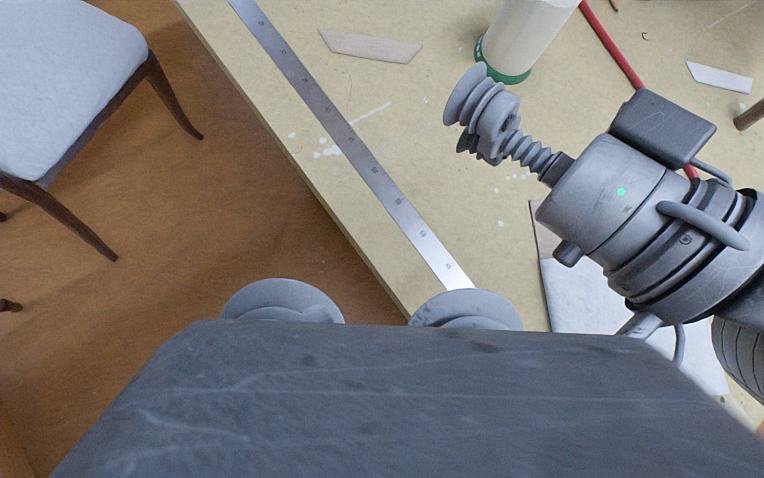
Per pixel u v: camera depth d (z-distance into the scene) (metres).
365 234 0.437
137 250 1.137
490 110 0.163
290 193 1.270
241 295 0.090
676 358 0.155
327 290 1.209
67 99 0.743
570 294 0.451
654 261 0.147
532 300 0.454
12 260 1.070
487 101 0.165
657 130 0.159
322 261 1.230
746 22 0.666
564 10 0.420
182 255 1.157
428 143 0.484
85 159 1.178
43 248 1.093
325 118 0.465
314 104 0.468
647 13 0.625
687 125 0.156
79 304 1.073
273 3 0.496
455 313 0.092
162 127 1.249
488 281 0.450
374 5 0.526
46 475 0.961
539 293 0.458
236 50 0.469
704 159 0.564
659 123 0.159
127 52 0.805
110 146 1.202
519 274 0.460
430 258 0.443
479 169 0.488
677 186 0.151
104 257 1.116
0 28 0.741
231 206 1.223
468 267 0.450
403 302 0.425
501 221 0.474
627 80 0.577
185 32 1.353
